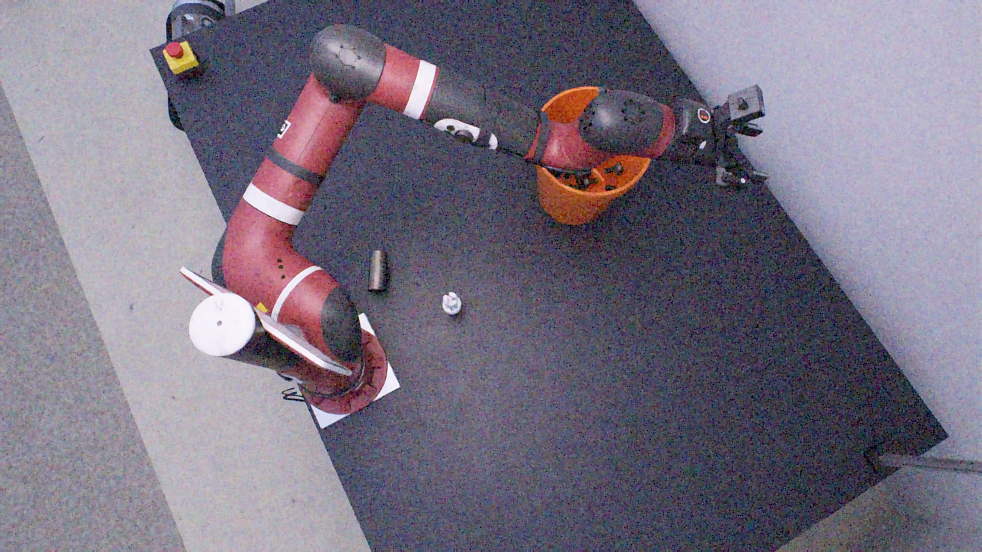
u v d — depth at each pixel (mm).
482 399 1273
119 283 2064
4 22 2362
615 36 1545
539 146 900
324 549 1834
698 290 1351
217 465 1898
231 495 1874
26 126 2232
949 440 1516
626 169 1283
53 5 2389
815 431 1266
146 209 2145
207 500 1868
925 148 1161
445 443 1245
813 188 1502
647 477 1233
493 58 1519
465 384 1281
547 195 1263
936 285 1305
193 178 2183
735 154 881
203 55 1506
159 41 2350
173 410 1945
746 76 1518
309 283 941
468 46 1528
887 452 1245
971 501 1557
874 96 1206
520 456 1241
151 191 2165
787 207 1633
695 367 1301
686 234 1390
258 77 1491
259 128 1450
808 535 1870
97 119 2246
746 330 1327
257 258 946
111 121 2244
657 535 1201
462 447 1244
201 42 1517
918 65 1088
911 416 1279
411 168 1426
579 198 1136
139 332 2016
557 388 1282
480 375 1287
